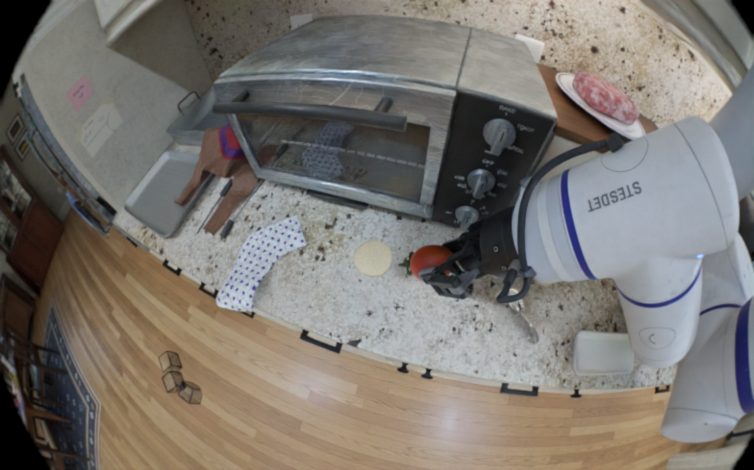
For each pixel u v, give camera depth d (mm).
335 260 422
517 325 365
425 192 358
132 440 665
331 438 947
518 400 1027
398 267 417
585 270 158
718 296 136
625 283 146
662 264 105
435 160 302
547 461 817
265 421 961
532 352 341
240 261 407
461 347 351
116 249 1415
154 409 856
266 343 1175
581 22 307
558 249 168
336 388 1081
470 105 236
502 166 288
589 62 376
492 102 224
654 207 98
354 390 1079
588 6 265
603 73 378
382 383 1100
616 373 291
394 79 240
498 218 241
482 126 252
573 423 912
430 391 1079
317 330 363
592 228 140
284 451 886
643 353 159
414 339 359
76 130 248
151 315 1176
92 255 1362
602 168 136
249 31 523
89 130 296
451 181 340
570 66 410
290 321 369
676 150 80
